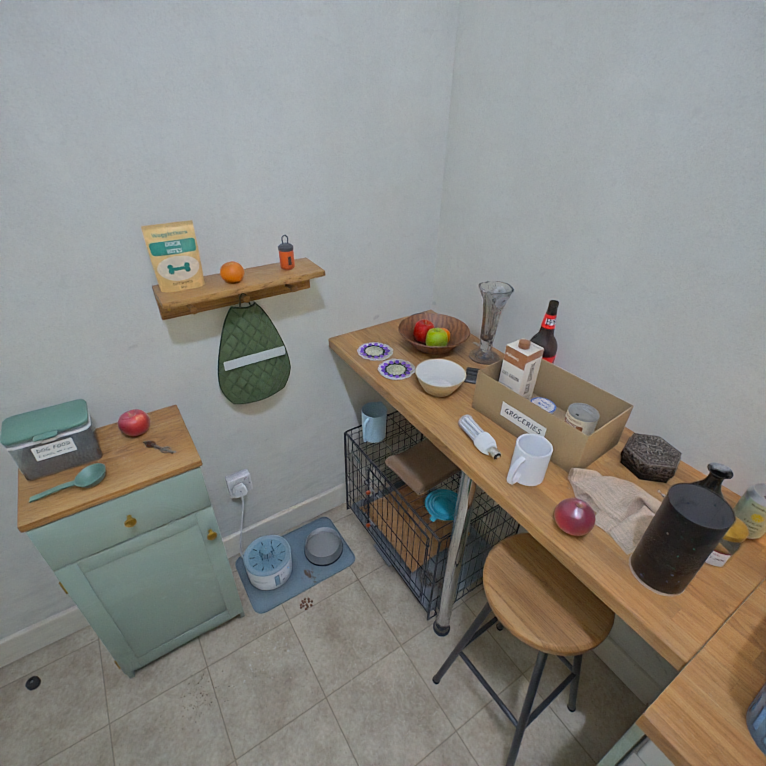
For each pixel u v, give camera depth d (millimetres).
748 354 952
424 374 1382
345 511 2115
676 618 807
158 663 1562
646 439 1118
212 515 1328
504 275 1457
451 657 1409
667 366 1103
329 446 1923
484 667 1571
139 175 1077
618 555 910
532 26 1131
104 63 948
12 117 913
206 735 1397
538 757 1368
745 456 1016
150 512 1200
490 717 1450
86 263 1107
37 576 1463
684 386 1083
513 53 1196
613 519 970
